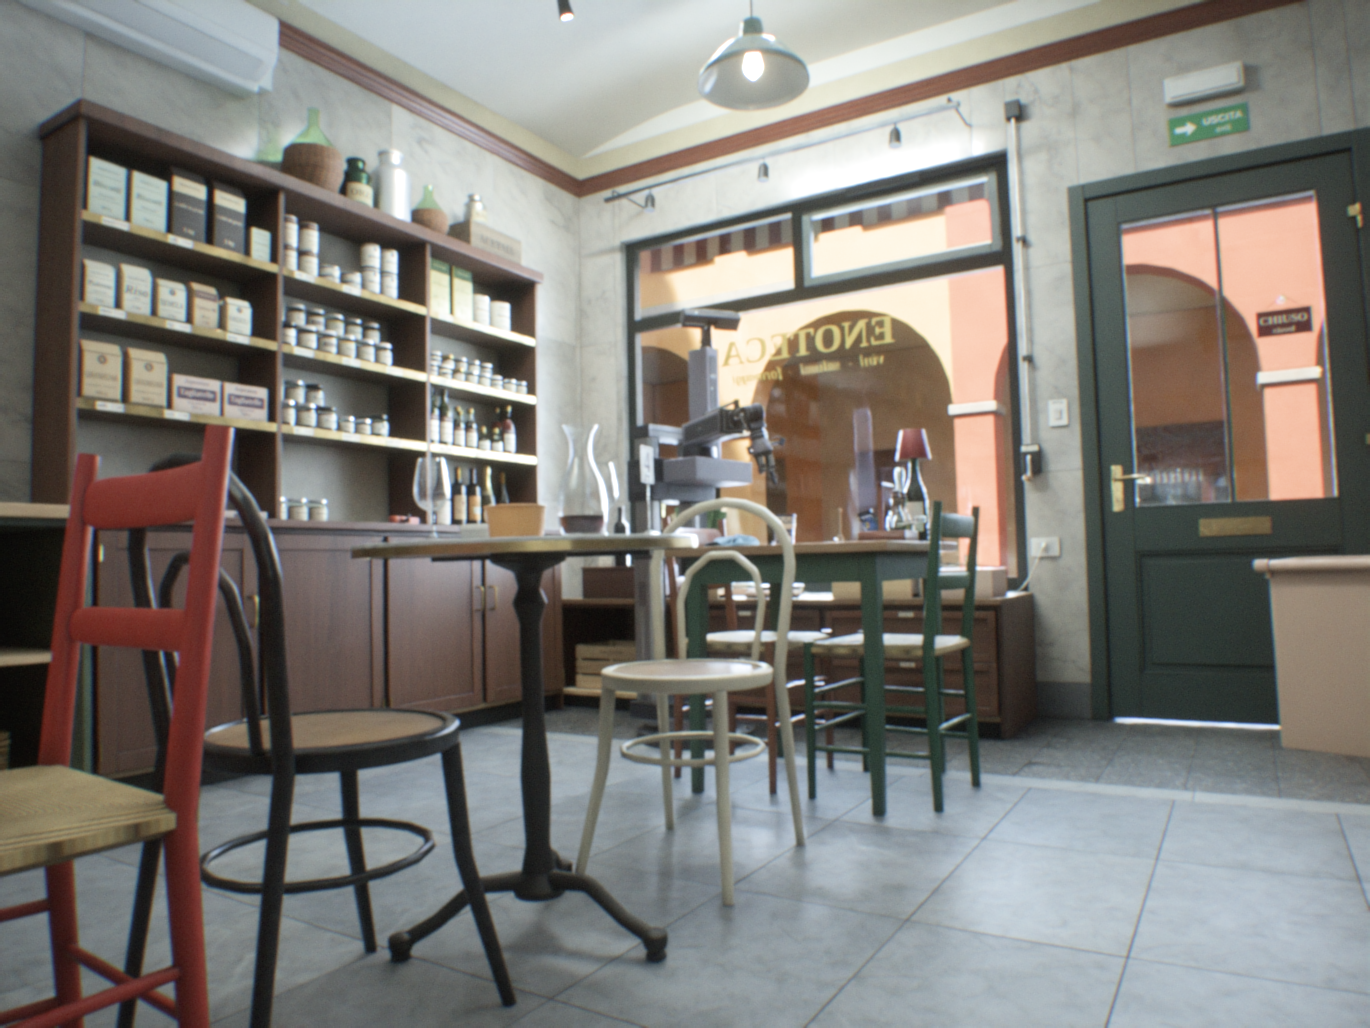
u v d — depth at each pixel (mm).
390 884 2048
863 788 2846
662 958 1617
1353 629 3042
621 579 4542
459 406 4598
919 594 3931
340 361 3692
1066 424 4021
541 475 5132
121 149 3088
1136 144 3906
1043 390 4087
